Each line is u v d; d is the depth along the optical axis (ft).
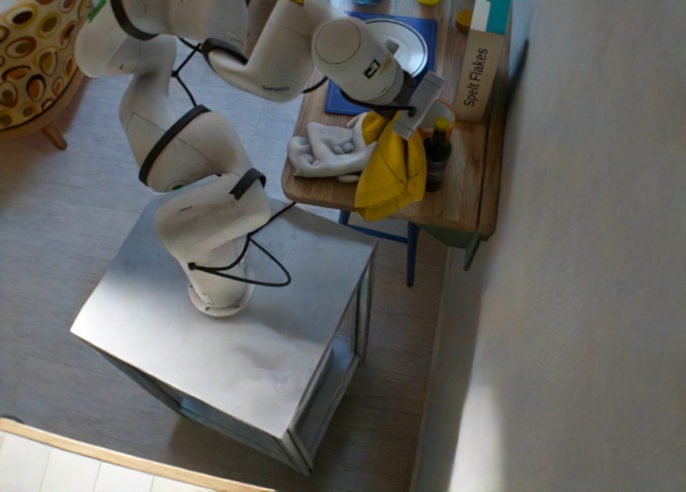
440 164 3.851
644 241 1.480
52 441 3.619
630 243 1.579
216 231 3.174
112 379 6.753
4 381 6.738
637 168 1.604
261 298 4.044
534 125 3.252
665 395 1.200
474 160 4.263
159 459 6.411
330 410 6.157
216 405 3.778
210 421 6.125
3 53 6.041
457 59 4.611
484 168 4.261
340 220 6.296
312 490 6.279
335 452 6.430
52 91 7.191
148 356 3.902
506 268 3.431
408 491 6.257
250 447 6.104
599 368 1.646
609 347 1.600
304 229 4.227
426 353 6.828
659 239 1.385
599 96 2.069
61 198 7.654
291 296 4.046
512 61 4.474
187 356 3.900
